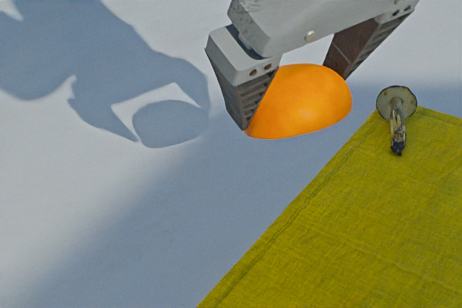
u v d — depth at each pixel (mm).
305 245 476
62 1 838
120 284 463
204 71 677
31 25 792
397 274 448
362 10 330
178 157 570
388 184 520
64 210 529
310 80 382
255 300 442
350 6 318
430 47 678
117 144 592
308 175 538
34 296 461
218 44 322
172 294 453
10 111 648
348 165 542
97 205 530
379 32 383
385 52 677
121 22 779
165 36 743
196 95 644
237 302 441
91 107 642
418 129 571
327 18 314
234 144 578
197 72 677
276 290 447
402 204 501
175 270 469
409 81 632
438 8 742
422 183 518
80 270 477
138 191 539
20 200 543
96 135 605
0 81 695
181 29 753
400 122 551
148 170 559
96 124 619
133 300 451
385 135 569
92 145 594
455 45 677
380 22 371
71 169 569
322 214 499
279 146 570
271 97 380
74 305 452
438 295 432
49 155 587
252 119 388
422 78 634
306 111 375
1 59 732
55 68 707
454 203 497
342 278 450
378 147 557
